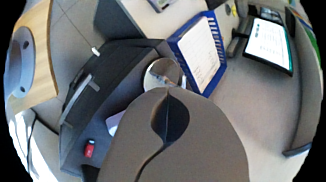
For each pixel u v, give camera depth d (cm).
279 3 42.9
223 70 56.4
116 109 19.2
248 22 75.2
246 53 43.3
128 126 5.2
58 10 40.3
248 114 39.5
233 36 64.3
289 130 18.8
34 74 6.5
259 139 29.3
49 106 61.3
